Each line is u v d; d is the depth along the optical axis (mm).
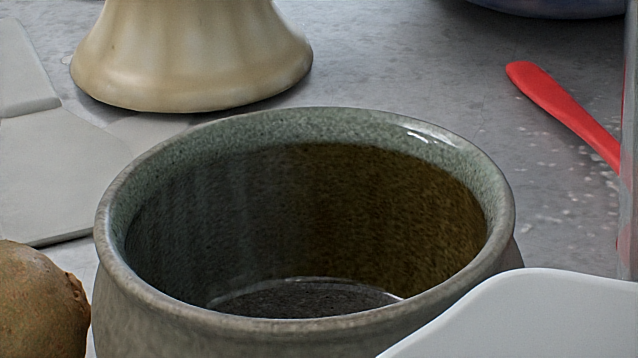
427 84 447
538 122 421
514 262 275
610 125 417
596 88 439
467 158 293
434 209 310
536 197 383
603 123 418
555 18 479
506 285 165
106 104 445
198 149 304
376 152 310
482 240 295
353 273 331
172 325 251
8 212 383
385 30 484
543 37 473
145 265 304
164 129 427
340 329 241
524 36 475
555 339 166
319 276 332
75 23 502
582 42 468
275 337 242
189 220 313
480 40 474
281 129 312
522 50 465
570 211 376
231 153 309
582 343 166
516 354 166
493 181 281
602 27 478
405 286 325
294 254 331
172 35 430
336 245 329
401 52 468
